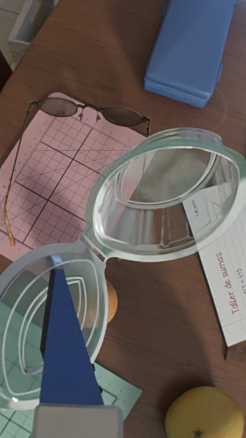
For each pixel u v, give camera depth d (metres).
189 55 0.395
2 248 0.370
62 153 0.395
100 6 0.439
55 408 0.098
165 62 0.390
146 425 0.350
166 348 0.367
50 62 0.418
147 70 0.387
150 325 0.370
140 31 0.436
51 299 0.127
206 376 0.364
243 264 0.384
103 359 0.360
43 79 0.413
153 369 0.362
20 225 0.376
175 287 0.380
